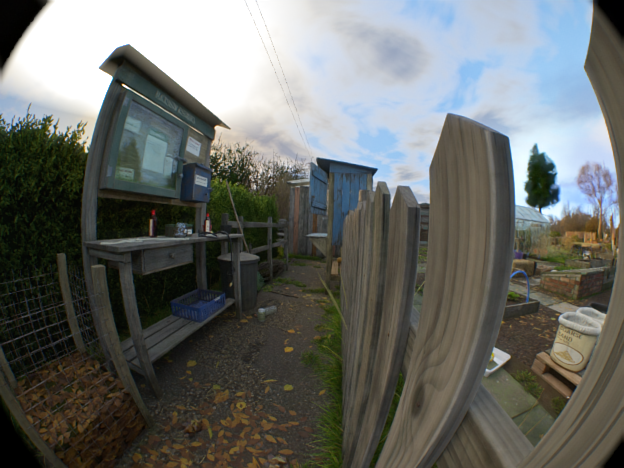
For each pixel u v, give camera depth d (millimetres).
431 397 103
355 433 359
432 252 139
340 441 574
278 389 975
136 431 395
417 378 132
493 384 809
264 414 770
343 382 883
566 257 5197
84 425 184
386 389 214
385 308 266
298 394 948
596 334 383
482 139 76
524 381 720
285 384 1024
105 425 266
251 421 711
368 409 275
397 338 209
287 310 2157
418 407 116
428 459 82
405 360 204
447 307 110
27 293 333
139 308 1260
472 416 73
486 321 75
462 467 56
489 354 76
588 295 1511
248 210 3738
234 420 695
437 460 82
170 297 1859
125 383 452
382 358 248
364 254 513
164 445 422
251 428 670
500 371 901
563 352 575
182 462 378
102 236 958
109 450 212
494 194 72
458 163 101
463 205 99
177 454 407
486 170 76
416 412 117
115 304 1097
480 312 77
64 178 603
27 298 331
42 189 443
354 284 734
